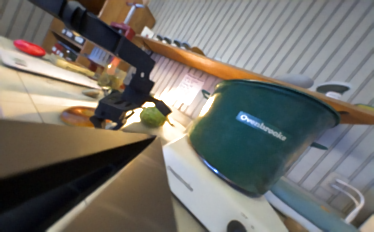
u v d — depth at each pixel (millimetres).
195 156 209
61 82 323
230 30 676
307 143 156
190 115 702
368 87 432
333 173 433
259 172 156
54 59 454
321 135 464
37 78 270
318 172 452
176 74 782
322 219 252
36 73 282
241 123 169
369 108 330
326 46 495
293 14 560
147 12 826
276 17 588
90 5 900
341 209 417
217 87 274
